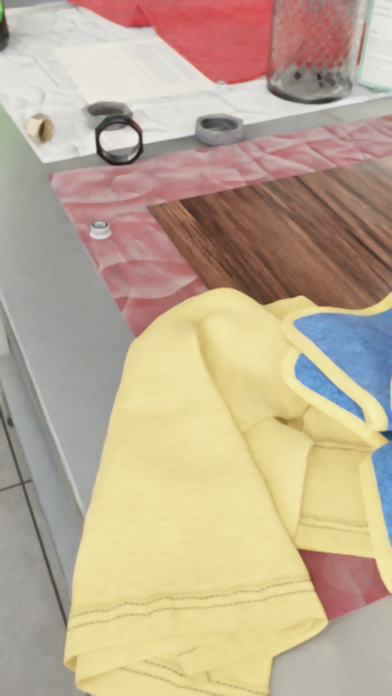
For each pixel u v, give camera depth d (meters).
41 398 0.446
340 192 0.651
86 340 0.490
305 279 0.544
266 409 0.415
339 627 0.332
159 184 0.662
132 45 0.966
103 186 0.656
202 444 0.395
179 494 0.373
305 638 0.324
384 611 0.339
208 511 0.368
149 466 0.383
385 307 0.506
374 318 0.498
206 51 0.939
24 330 0.497
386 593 0.343
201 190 0.655
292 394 0.440
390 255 0.571
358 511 0.377
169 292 0.530
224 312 0.462
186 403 0.412
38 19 1.049
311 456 0.402
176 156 0.706
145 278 0.543
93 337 0.492
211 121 0.753
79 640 0.325
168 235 0.591
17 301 0.523
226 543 0.355
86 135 0.742
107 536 0.355
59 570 1.303
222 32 1.001
